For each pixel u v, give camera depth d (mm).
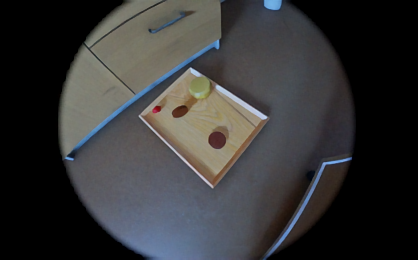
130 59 422
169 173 497
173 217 441
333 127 486
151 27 386
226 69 641
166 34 438
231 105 557
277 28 721
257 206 426
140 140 558
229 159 482
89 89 393
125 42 369
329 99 530
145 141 554
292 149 479
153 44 436
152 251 399
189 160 490
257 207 425
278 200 425
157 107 559
